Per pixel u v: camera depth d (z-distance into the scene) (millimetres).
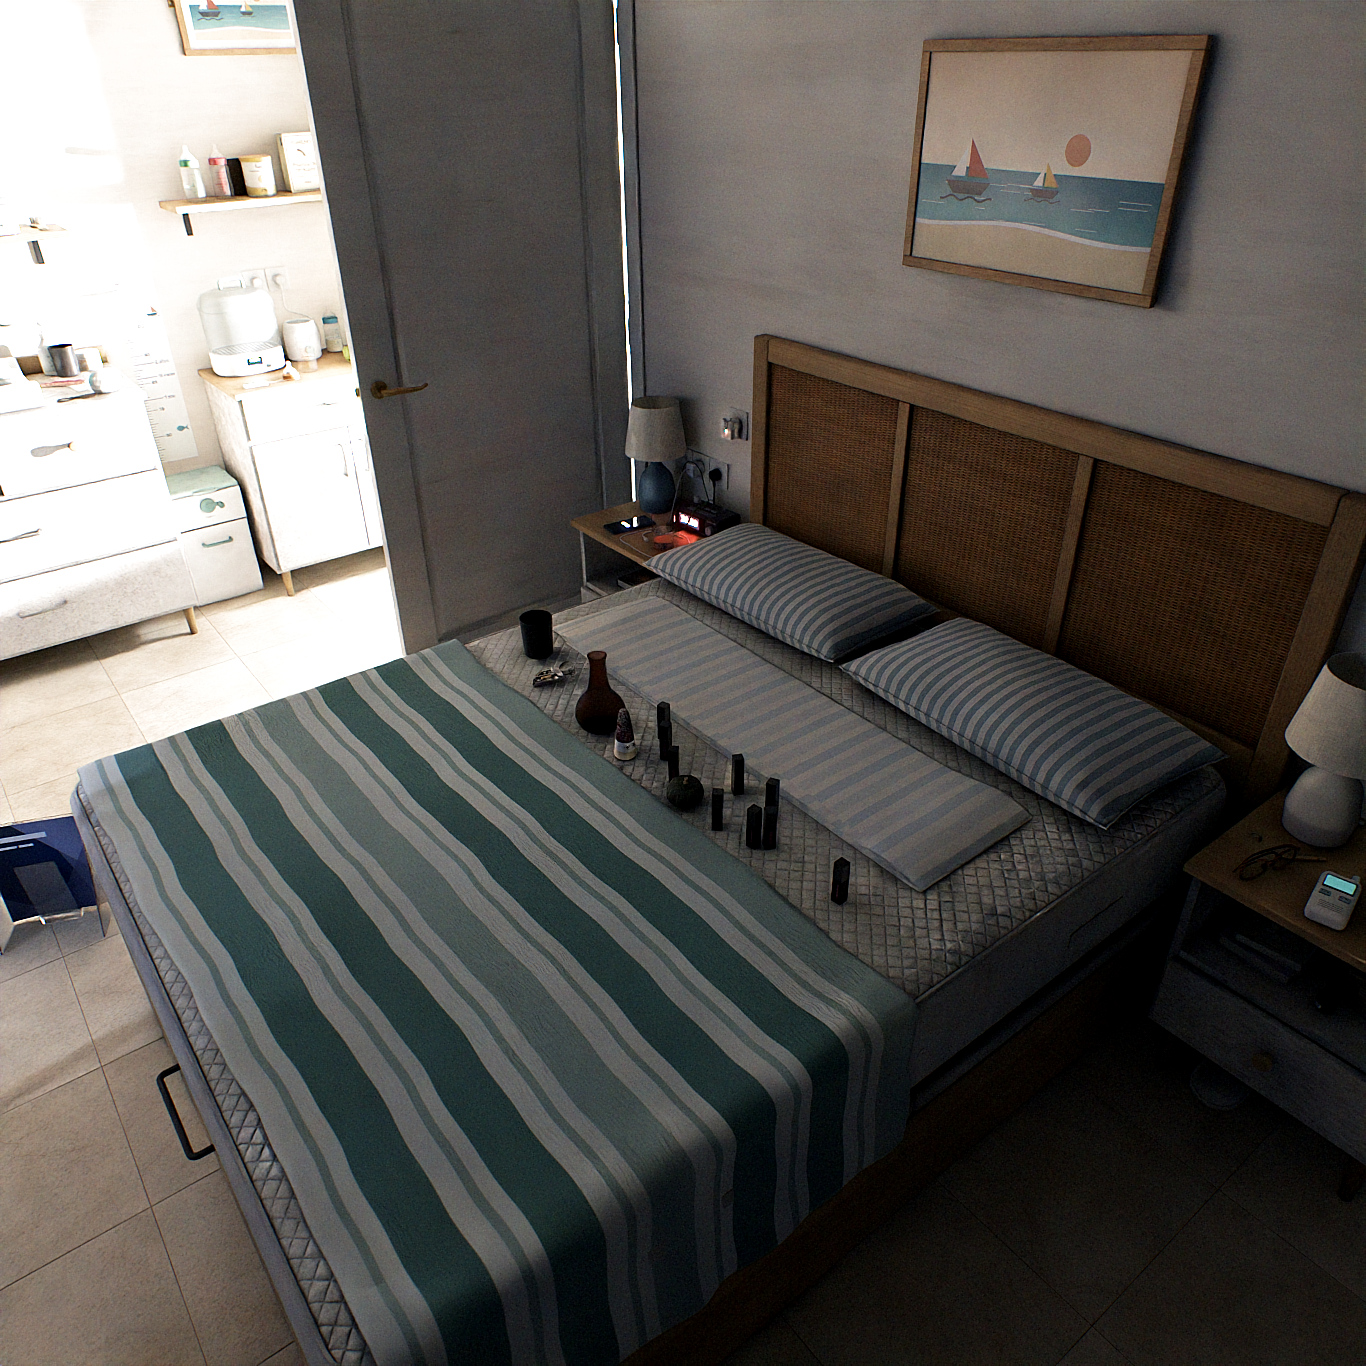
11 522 3324
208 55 3550
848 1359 1711
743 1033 1545
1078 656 2362
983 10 2074
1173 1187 1959
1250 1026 1912
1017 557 2406
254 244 3891
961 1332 1744
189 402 3979
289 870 1868
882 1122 1664
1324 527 1851
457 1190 1340
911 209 2326
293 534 3988
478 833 1948
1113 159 1941
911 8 2199
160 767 2143
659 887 1816
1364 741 1764
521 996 1612
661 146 2966
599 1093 1461
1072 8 1936
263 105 3724
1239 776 2124
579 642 2548
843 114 2427
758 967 1656
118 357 3773
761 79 2590
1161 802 2005
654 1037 1542
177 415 3971
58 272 3559
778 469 2971
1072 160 2003
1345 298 1739
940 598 2639
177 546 3667
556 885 1824
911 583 2702
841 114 2432
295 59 3726
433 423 3099
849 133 2432
